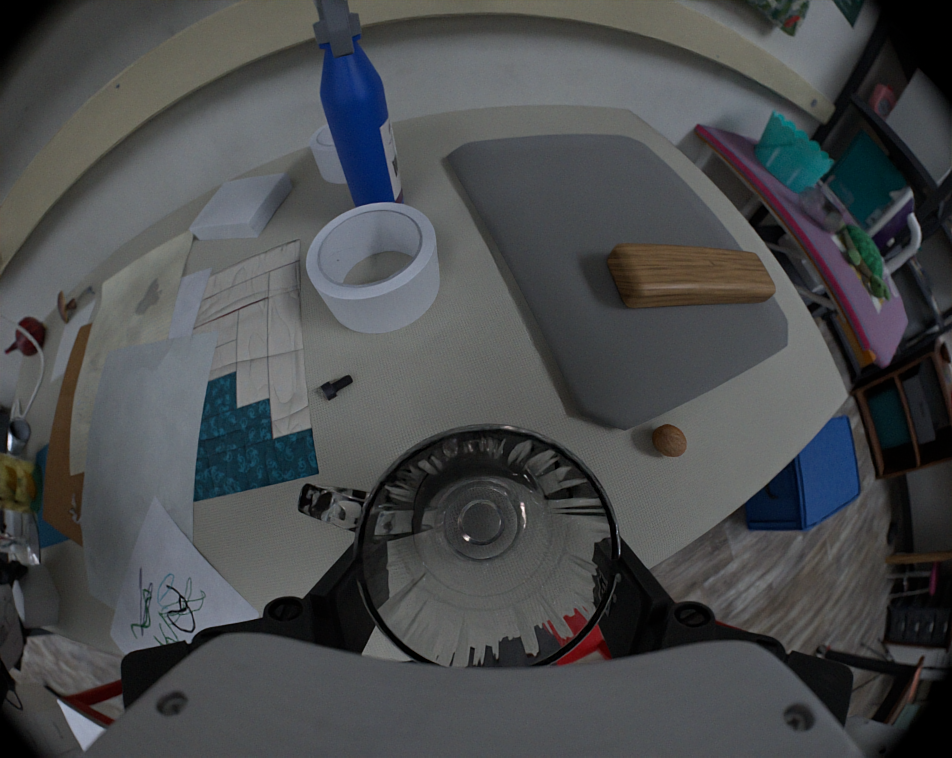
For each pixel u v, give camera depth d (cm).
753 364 22.4
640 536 19.0
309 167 33.4
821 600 74.8
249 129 29.8
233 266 27.6
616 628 7.0
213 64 17.3
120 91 12.3
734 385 22.7
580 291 24.2
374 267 26.8
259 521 19.5
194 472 20.4
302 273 26.8
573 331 22.9
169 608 16.1
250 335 24.6
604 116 39.0
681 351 22.4
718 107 40.3
